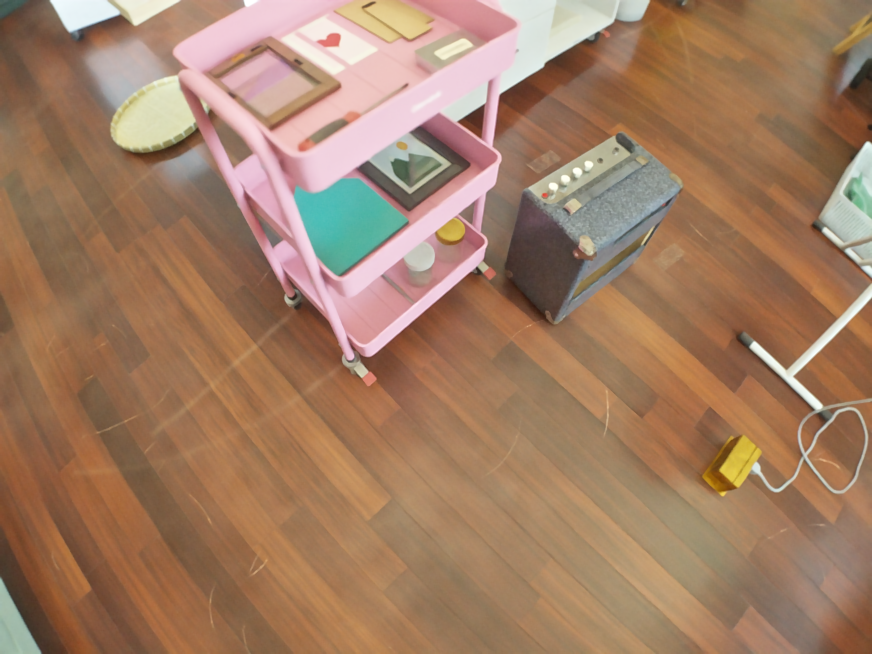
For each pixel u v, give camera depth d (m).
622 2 1.850
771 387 1.265
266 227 1.459
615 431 1.220
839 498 1.134
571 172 1.105
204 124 0.721
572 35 1.678
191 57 0.679
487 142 0.942
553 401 1.251
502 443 1.208
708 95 1.746
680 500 1.148
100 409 1.225
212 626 1.021
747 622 1.020
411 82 0.699
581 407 1.245
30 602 1.006
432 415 1.235
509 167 1.557
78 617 1.004
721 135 1.654
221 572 1.073
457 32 0.720
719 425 1.224
